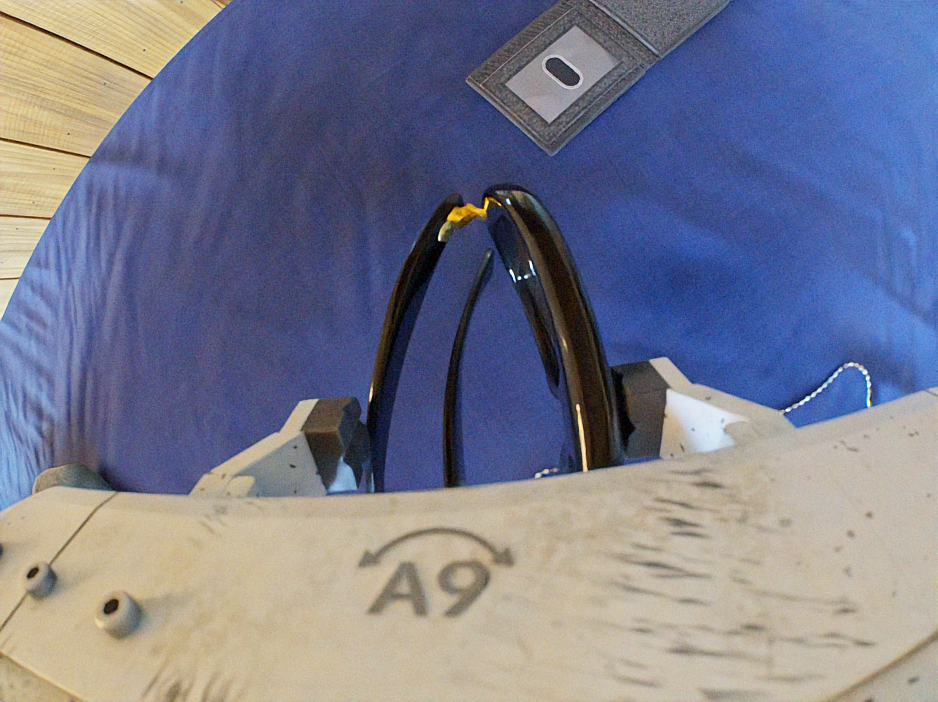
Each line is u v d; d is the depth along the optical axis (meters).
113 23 0.353
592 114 0.176
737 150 0.171
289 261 0.211
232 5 0.194
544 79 0.175
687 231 0.181
